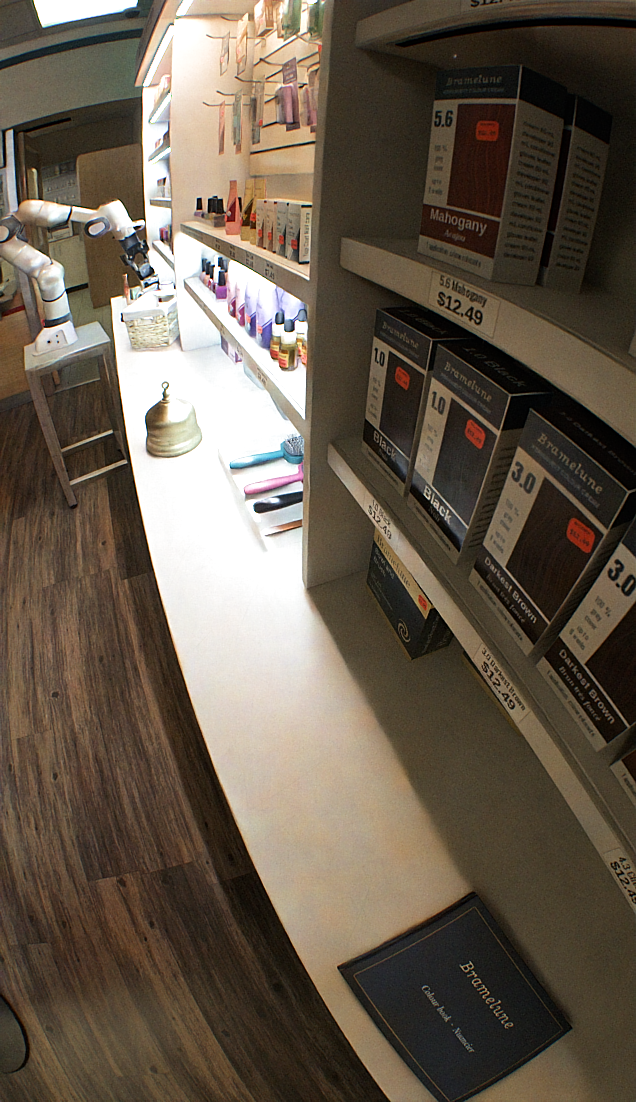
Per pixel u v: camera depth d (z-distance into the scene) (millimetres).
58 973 757
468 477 339
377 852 440
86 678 1468
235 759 508
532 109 152
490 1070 230
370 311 408
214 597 667
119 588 1748
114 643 1577
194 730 1385
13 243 1187
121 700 1428
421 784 497
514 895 397
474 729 546
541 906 383
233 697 563
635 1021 240
